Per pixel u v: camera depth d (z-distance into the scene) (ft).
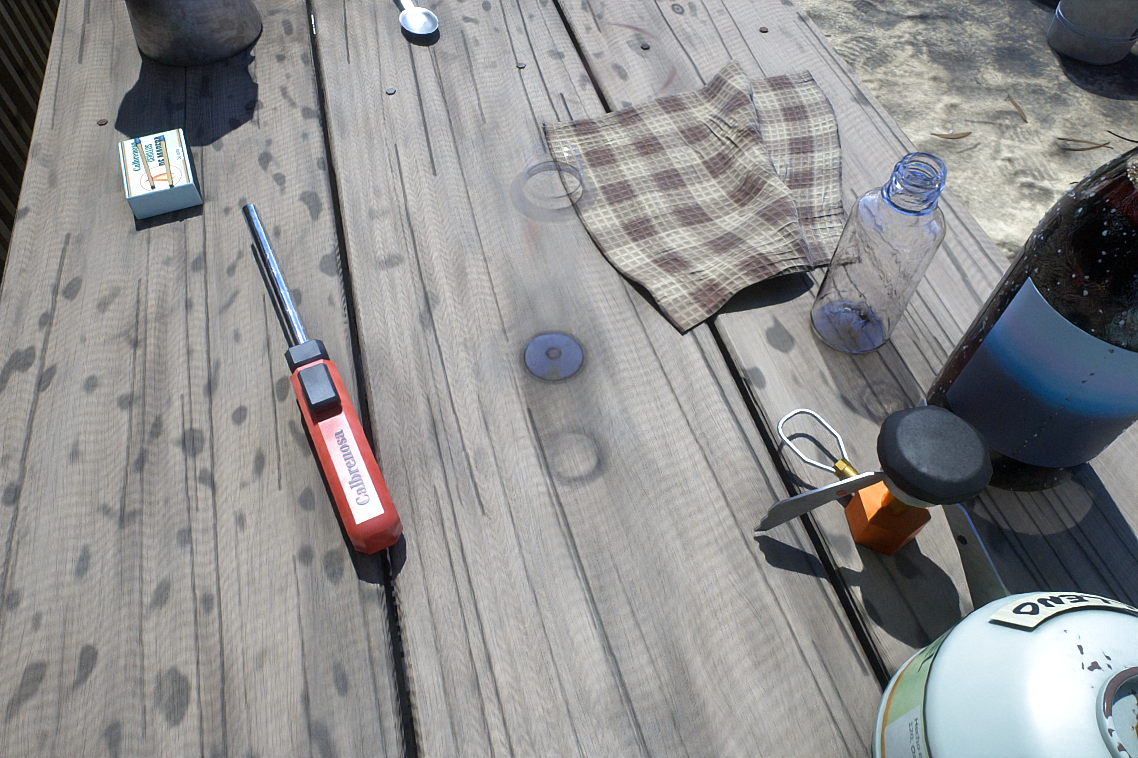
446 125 1.723
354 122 1.726
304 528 1.160
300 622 1.078
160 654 1.051
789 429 1.273
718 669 1.049
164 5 1.736
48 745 0.984
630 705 1.021
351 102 1.768
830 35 6.812
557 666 1.049
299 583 1.110
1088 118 6.190
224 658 1.049
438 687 1.031
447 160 1.654
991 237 5.408
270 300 1.419
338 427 1.161
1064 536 1.169
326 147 1.722
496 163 1.650
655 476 1.219
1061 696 0.765
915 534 1.136
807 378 1.334
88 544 1.141
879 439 1.023
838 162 1.658
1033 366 1.006
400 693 1.053
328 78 1.820
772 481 1.216
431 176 1.624
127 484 1.199
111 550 1.136
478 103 1.771
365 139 1.692
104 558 1.129
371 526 1.078
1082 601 0.850
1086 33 6.436
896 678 1.019
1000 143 5.997
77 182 1.598
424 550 1.143
